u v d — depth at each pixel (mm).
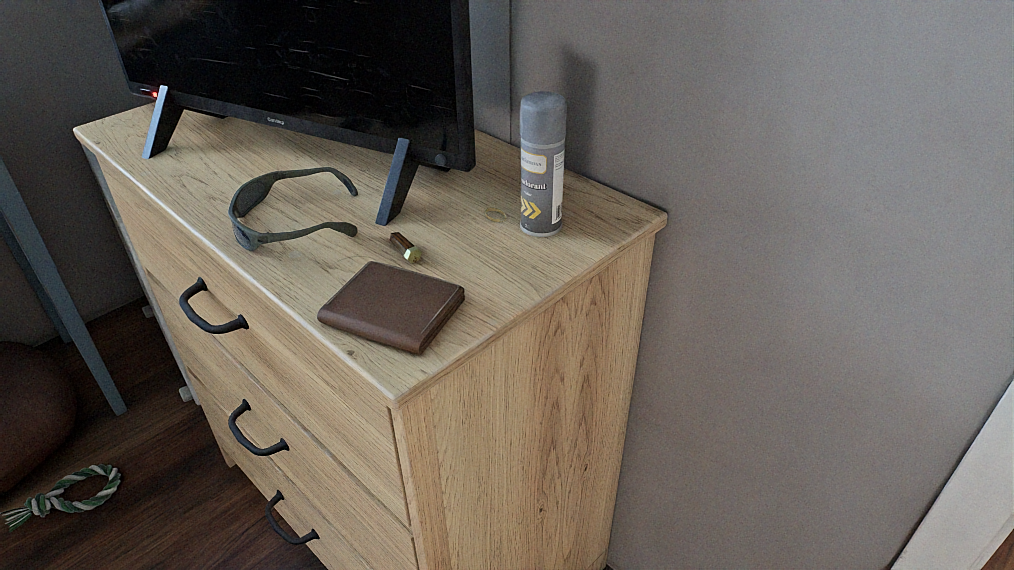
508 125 930
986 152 540
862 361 710
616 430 1022
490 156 909
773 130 664
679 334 886
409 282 668
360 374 601
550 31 806
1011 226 552
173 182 866
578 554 1152
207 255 823
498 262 723
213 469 1490
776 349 784
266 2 754
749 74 655
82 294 1838
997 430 622
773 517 916
